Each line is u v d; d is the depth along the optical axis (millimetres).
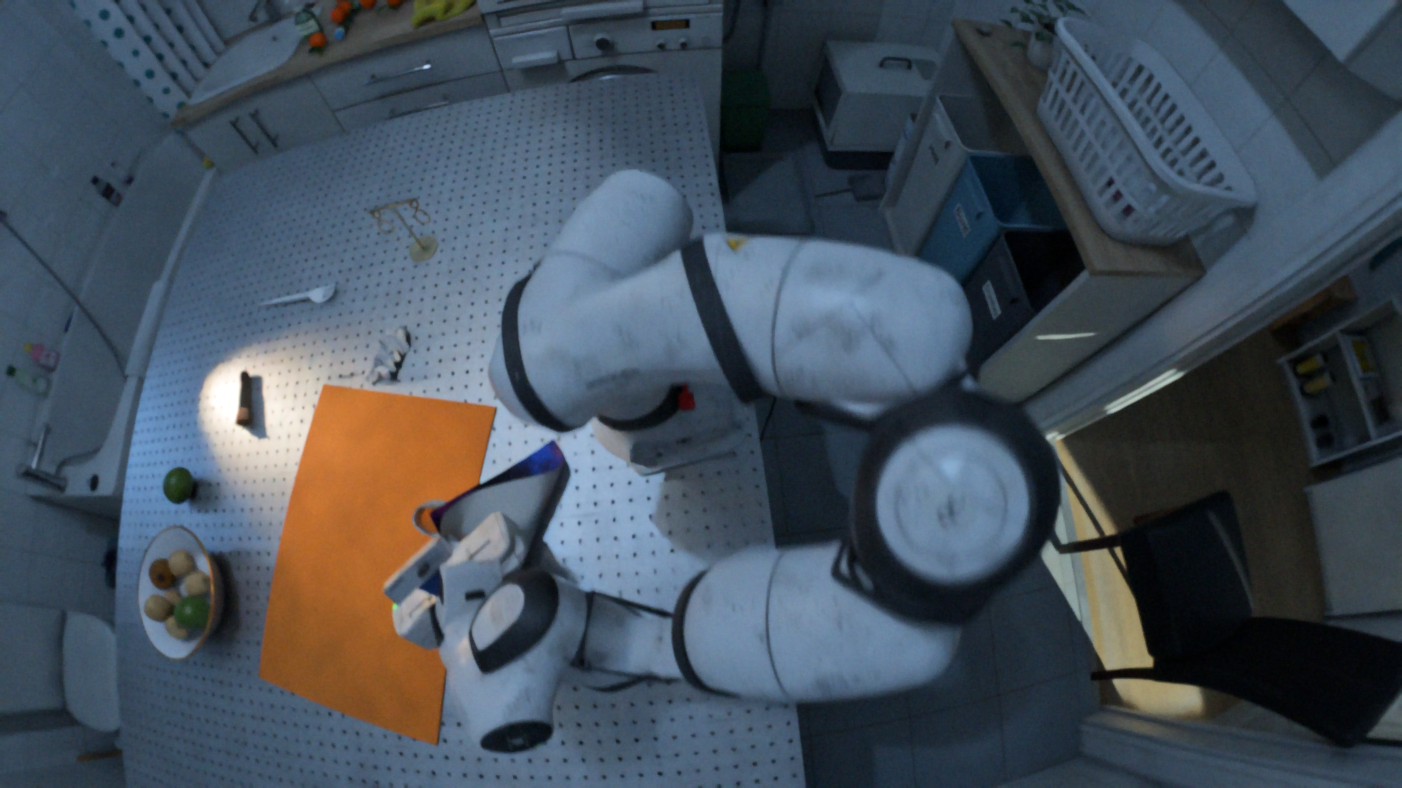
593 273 391
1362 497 1175
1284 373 1704
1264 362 1734
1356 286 1390
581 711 620
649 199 425
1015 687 1335
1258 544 1448
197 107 1084
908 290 281
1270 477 1542
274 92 1163
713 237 357
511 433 751
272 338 809
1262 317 762
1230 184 705
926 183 1523
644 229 417
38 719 744
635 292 353
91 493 931
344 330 812
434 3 1081
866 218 1907
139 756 517
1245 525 1478
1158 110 872
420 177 933
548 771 589
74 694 802
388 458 731
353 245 877
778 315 307
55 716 816
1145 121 923
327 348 800
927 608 233
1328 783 424
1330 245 521
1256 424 1626
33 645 762
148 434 738
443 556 511
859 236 1876
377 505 705
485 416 755
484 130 975
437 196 912
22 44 684
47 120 893
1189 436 1610
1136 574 1120
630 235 410
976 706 1321
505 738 389
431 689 617
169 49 963
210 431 744
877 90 1626
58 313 1097
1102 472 1566
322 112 1295
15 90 718
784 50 1826
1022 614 1413
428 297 832
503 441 747
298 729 582
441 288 838
